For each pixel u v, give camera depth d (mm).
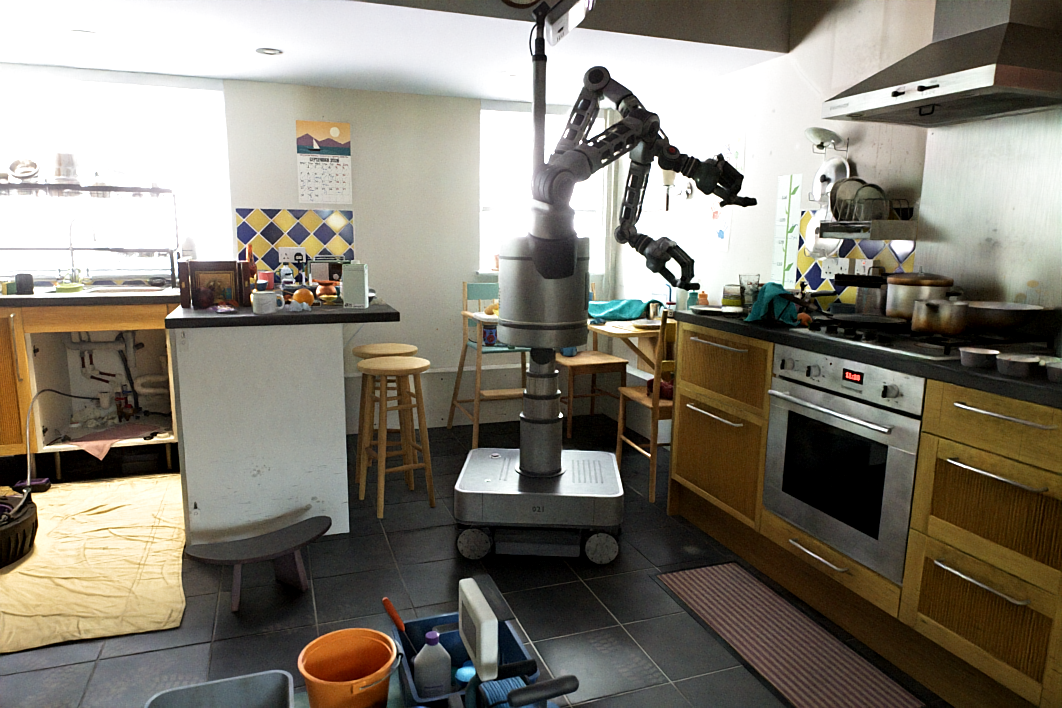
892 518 1946
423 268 4339
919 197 2509
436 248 4346
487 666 1287
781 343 2327
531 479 2714
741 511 2597
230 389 2620
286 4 2513
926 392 1825
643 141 2613
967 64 1835
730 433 2643
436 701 1580
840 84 2830
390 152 4155
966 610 1748
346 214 4122
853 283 2473
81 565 2532
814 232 2900
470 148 4312
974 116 2214
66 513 2975
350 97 4028
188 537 2654
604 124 4582
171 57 3319
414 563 2616
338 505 2835
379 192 4173
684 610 2314
